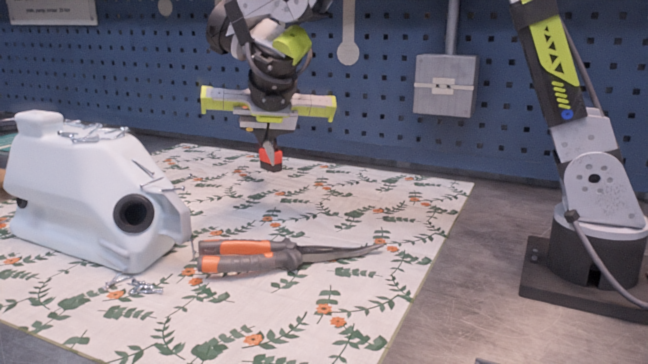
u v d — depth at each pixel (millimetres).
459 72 818
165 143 1180
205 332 467
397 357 435
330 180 910
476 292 539
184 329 472
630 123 775
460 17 841
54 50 1305
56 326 476
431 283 557
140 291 532
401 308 507
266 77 589
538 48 478
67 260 606
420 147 938
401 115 937
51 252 626
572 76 475
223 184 886
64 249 612
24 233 648
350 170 970
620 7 738
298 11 546
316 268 588
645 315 479
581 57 779
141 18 1145
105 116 1291
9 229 694
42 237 631
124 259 562
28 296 527
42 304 512
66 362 427
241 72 1067
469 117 833
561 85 481
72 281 557
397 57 908
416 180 911
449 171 974
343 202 801
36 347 446
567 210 515
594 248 505
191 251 630
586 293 509
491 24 823
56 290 539
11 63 1398
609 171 489
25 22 1317
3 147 1091
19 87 1413
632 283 517
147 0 1123
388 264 598
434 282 559
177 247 641
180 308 506
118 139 592
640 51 743
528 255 591
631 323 484
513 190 861
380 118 1012
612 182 491
